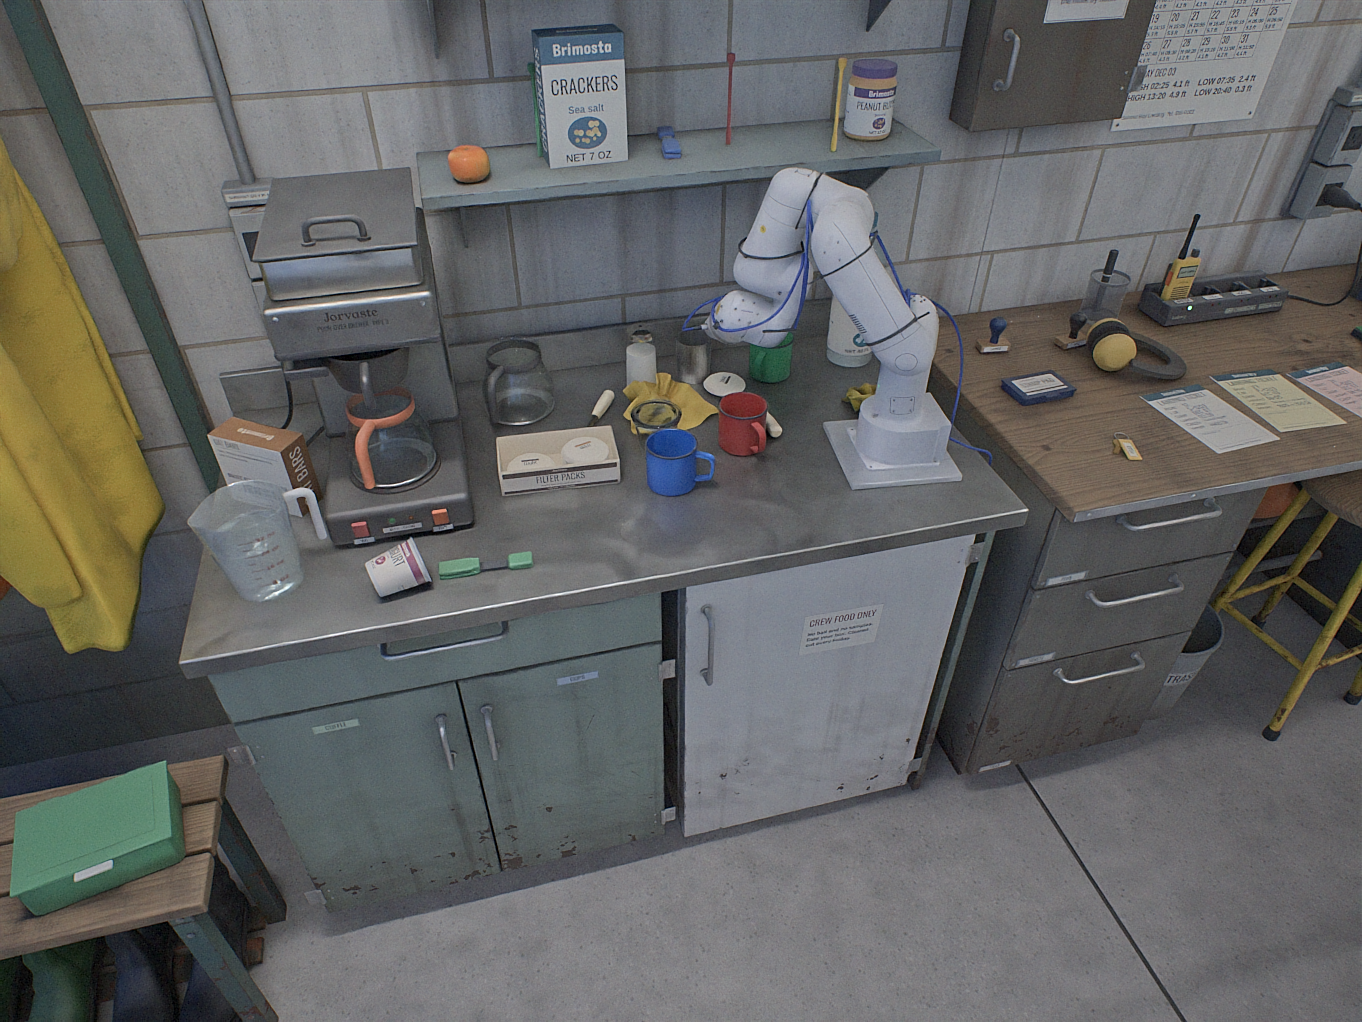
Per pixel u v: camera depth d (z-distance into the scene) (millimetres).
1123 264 2035
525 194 1381
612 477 1513
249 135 1431
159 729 2169
